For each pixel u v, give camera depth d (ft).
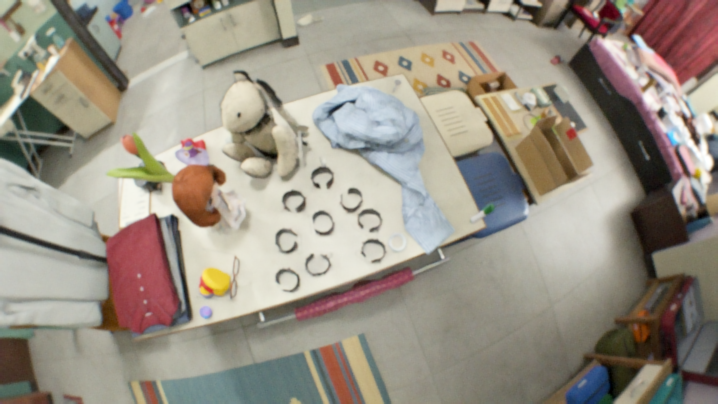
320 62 6.231
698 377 1.516
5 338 2.556
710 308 2.255
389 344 4.275
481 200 3.313
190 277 2.249
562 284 4.566
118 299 1.886
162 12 7.657
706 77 4.696
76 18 3.260
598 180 5.379
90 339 3.880
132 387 3.655
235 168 2.608
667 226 3.810
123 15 7.485
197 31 5.021
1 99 2.808
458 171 2.632
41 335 3.611
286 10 5.334
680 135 4.118
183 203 1.530
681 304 2.756
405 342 4.286
